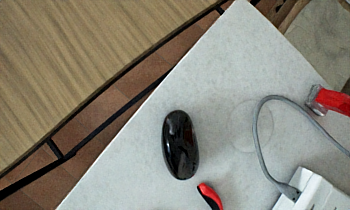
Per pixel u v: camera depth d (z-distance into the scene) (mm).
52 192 861
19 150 230
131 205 174
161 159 180
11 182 843
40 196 854
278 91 195
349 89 517
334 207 155
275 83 195
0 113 230
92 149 895
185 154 151
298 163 194
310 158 196
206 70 188
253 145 189
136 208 175
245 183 186
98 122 905
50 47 241
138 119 179
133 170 177
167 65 950
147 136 179
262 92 192
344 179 199
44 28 241
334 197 156
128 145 177
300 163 194
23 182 501
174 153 151
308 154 196
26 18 239
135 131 179
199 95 186
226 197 184
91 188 171
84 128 897
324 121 200
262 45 195
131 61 253
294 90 197
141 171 177
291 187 167
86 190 171
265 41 196
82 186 171
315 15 511
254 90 192
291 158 193
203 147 184
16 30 237
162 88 183
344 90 532
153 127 180
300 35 515
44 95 238
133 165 177
